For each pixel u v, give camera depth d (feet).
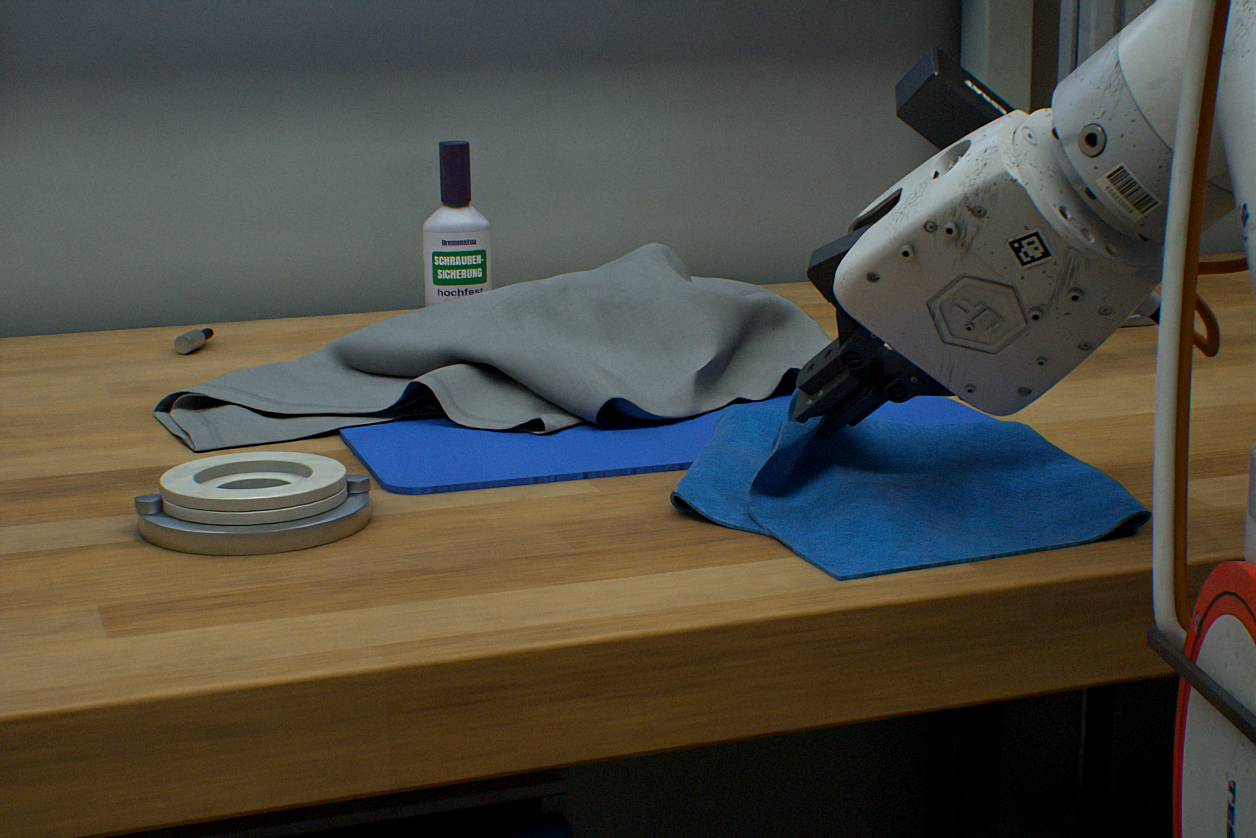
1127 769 5.565
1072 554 2.631
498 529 2.774
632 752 2.385
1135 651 2.607
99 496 2.967
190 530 2.670
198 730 2.192
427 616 2.410
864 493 2.770
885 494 2.768
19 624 2.397
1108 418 3.395
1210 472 3.037
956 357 2.647
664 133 4.675
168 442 3.295
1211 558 2.619
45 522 2.832
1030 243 2.492
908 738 5.291
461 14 4.448
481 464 3.084
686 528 2.769
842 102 4.814
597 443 3.209
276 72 4.337
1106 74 2.361
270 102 4.347
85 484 3.036
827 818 5.259
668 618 2.394
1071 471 2.884
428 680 2.273
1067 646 2.568
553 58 4.543
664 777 5.062
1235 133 2.134
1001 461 2.929
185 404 3.482
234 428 3.302
